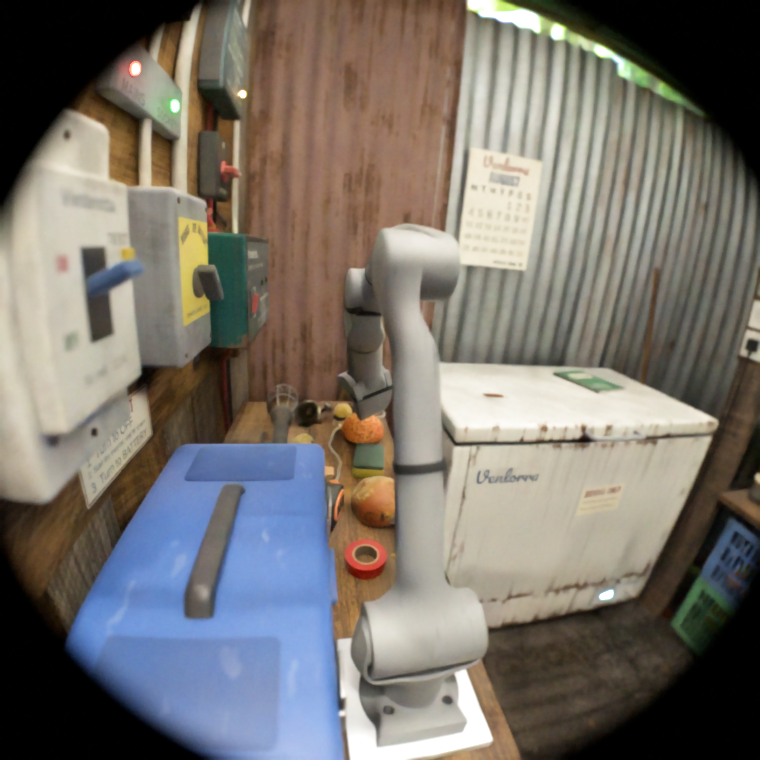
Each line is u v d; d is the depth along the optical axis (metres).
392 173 1.276
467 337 1.537
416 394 0.322
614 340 1.671
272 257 1.296
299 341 1.423
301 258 1.323
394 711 0.315
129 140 0.362
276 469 0.448
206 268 0.419
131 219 0.350
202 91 0.556
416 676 0.316
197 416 0.750
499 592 1.143
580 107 1.299
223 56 0.532
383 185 1.282
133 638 0.225
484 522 1.021
